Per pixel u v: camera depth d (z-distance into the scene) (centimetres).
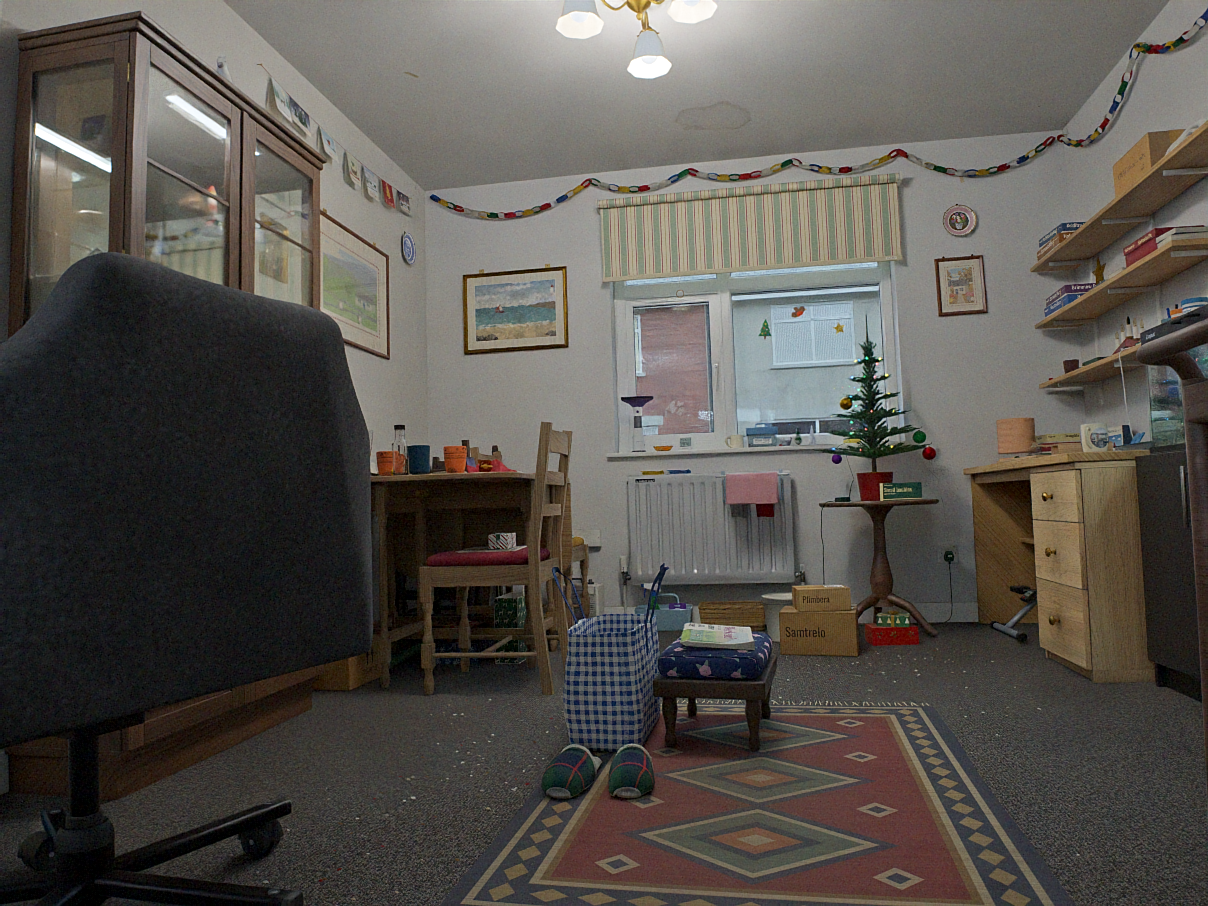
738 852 142.6
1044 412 393.4
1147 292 323.0
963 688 258.9
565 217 442.2
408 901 128.8
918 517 401.1
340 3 283.3
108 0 225.1
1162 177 275.4
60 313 90.7
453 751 210.2
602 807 166.5
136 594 97.0
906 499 348.5
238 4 280.8
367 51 314.6
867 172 415.1
